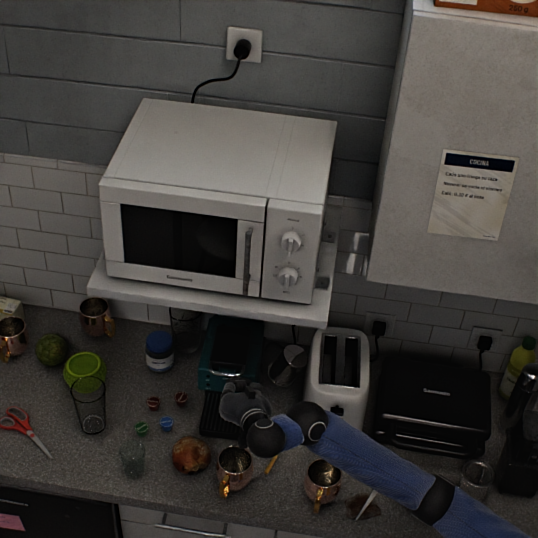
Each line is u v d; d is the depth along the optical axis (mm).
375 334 2374
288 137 1863
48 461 2125
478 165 1631
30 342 2427
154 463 2143
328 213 2107
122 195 1708
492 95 1528
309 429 1643
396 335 2412
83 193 2226
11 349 2329
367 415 2302
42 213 2294
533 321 2301
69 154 2161
